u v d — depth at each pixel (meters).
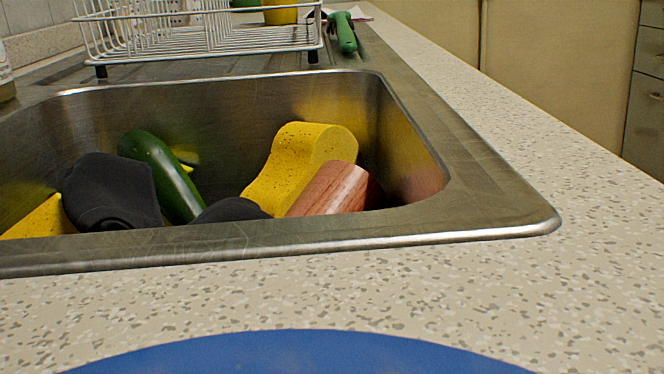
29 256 0.258
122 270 0.248
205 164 0.687
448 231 0.254
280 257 0.249
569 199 0.286
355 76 0.656
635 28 2.191
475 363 0.147
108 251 0.257
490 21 2.157
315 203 0.524
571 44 2.202
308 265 0.241
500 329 0.192
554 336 0.187
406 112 0.463
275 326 0.202
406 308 0.207
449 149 0.364
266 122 0.675
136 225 0.441
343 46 0.791
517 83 2.248
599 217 0.265
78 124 0.655
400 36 0.909
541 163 0.336
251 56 0.841
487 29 2.168
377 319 0.202
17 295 0.234
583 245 0.242
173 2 1.218
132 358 0.158
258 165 0.690
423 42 0.830
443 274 0.227
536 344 0.184
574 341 0.184
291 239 0.256
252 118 0.673
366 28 1.009
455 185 0.307
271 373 0.154
